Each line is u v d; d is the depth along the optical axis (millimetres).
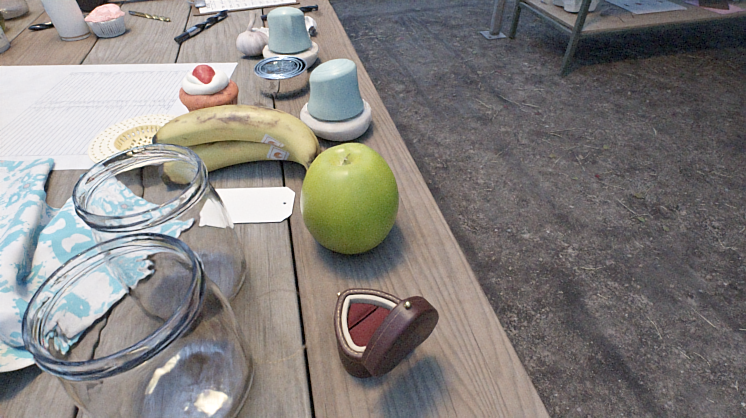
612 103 2192
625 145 1894
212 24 827
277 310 332
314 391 284
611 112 2117
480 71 2489
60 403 278
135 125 499
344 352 273
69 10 738
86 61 697
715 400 1043
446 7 3417
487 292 1289
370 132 530
